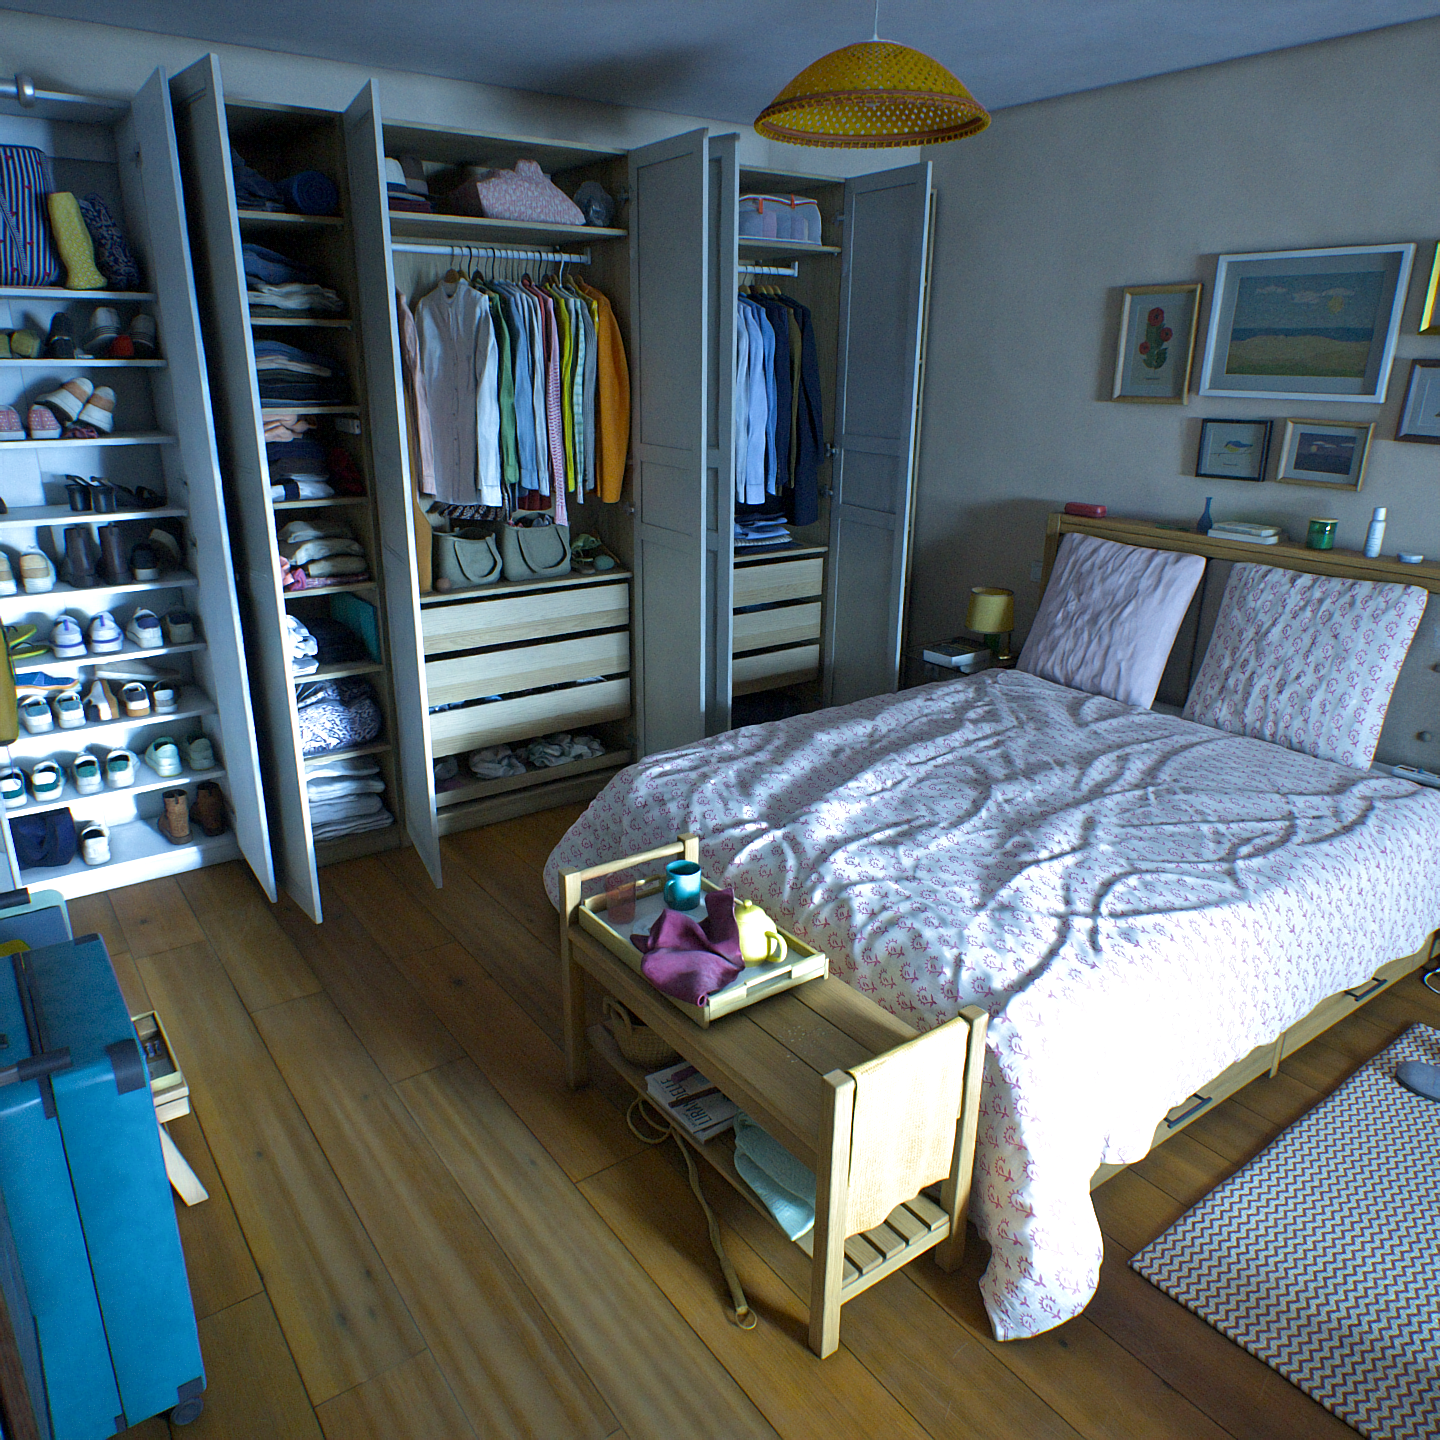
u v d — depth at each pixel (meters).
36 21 3.161
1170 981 2.229
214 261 2.800
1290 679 3.337
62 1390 1.623
